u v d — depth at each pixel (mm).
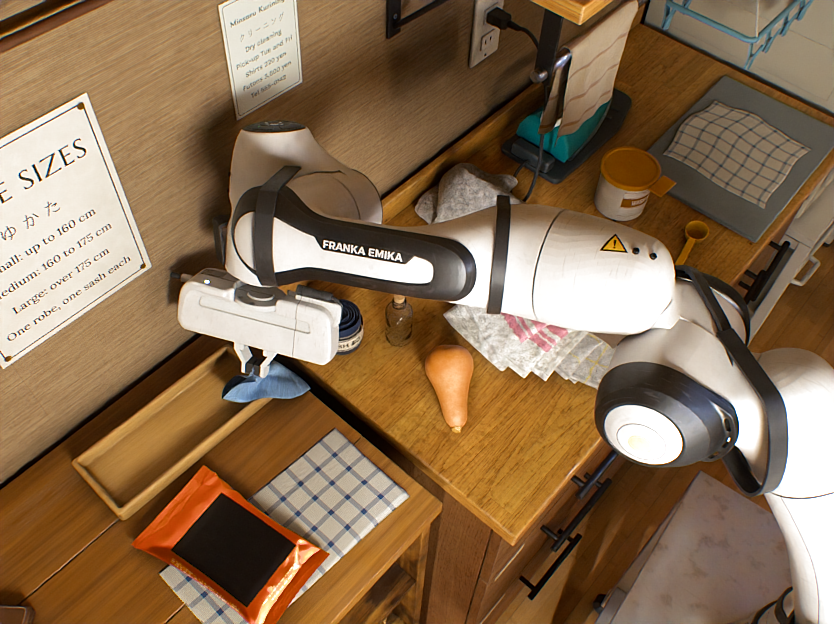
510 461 1073
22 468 1000
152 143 861
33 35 613
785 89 1584
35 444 993
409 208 1340
